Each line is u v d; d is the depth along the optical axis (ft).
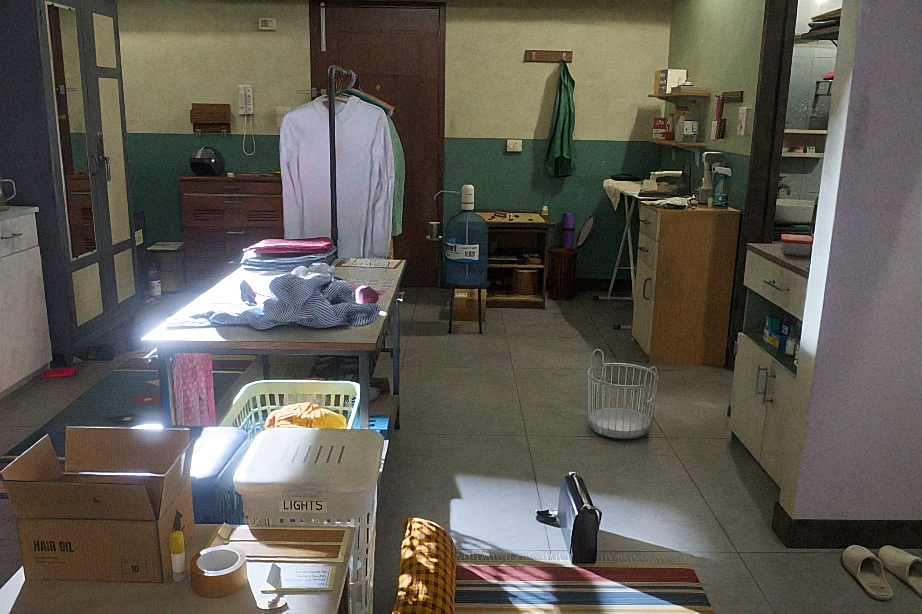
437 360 14.172
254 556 5.137
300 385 9.159
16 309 12.036
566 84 18.249
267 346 6.862
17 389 12.341
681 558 7.980
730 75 14.181
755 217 13.192
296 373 13.347
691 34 16.618
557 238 19.539
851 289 7.528
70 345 13.235
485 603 7.181
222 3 18.159
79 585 4.787
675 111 17.568
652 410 10.947
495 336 15.734
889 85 7.054
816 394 7.795
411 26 18.287
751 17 13.169
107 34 14.323
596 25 18.288
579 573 7.674
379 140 10.862
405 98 18.693
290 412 8.402
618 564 7.847
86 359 13.865
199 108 18.719
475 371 13.612
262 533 5.408
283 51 18.429
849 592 7.427
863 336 7.645
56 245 12.808
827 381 7.761
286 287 7.225
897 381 7.762
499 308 17.956
